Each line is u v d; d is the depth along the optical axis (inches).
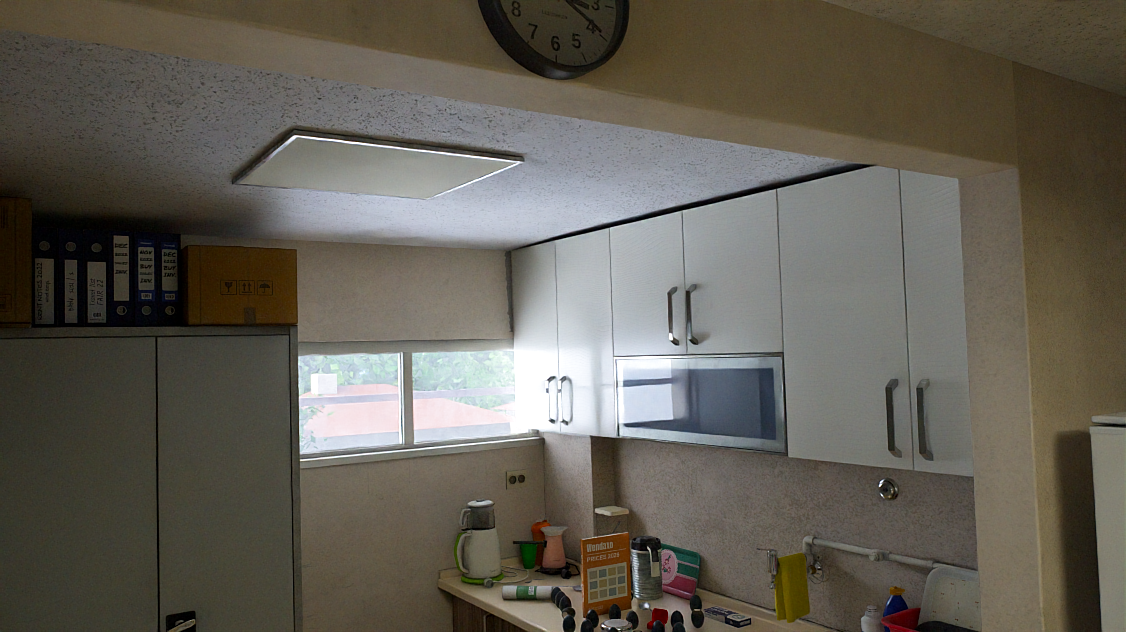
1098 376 66.25
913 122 54.30
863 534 105.42
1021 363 61.03
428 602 144.12
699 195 112.02
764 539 119.08
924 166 60.06
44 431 99.27
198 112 68.25
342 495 136.87
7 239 91.04
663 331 121.00
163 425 106.39
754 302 106.42
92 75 58.80
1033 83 63.12
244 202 106.31
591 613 116.80
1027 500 60.66
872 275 92.02
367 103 67.27
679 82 43.15
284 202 107.29
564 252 142.19
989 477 63.00
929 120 55.31
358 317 140.01
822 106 49.34
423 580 143.83
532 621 120.75
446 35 35.85
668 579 133.96
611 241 131.28
